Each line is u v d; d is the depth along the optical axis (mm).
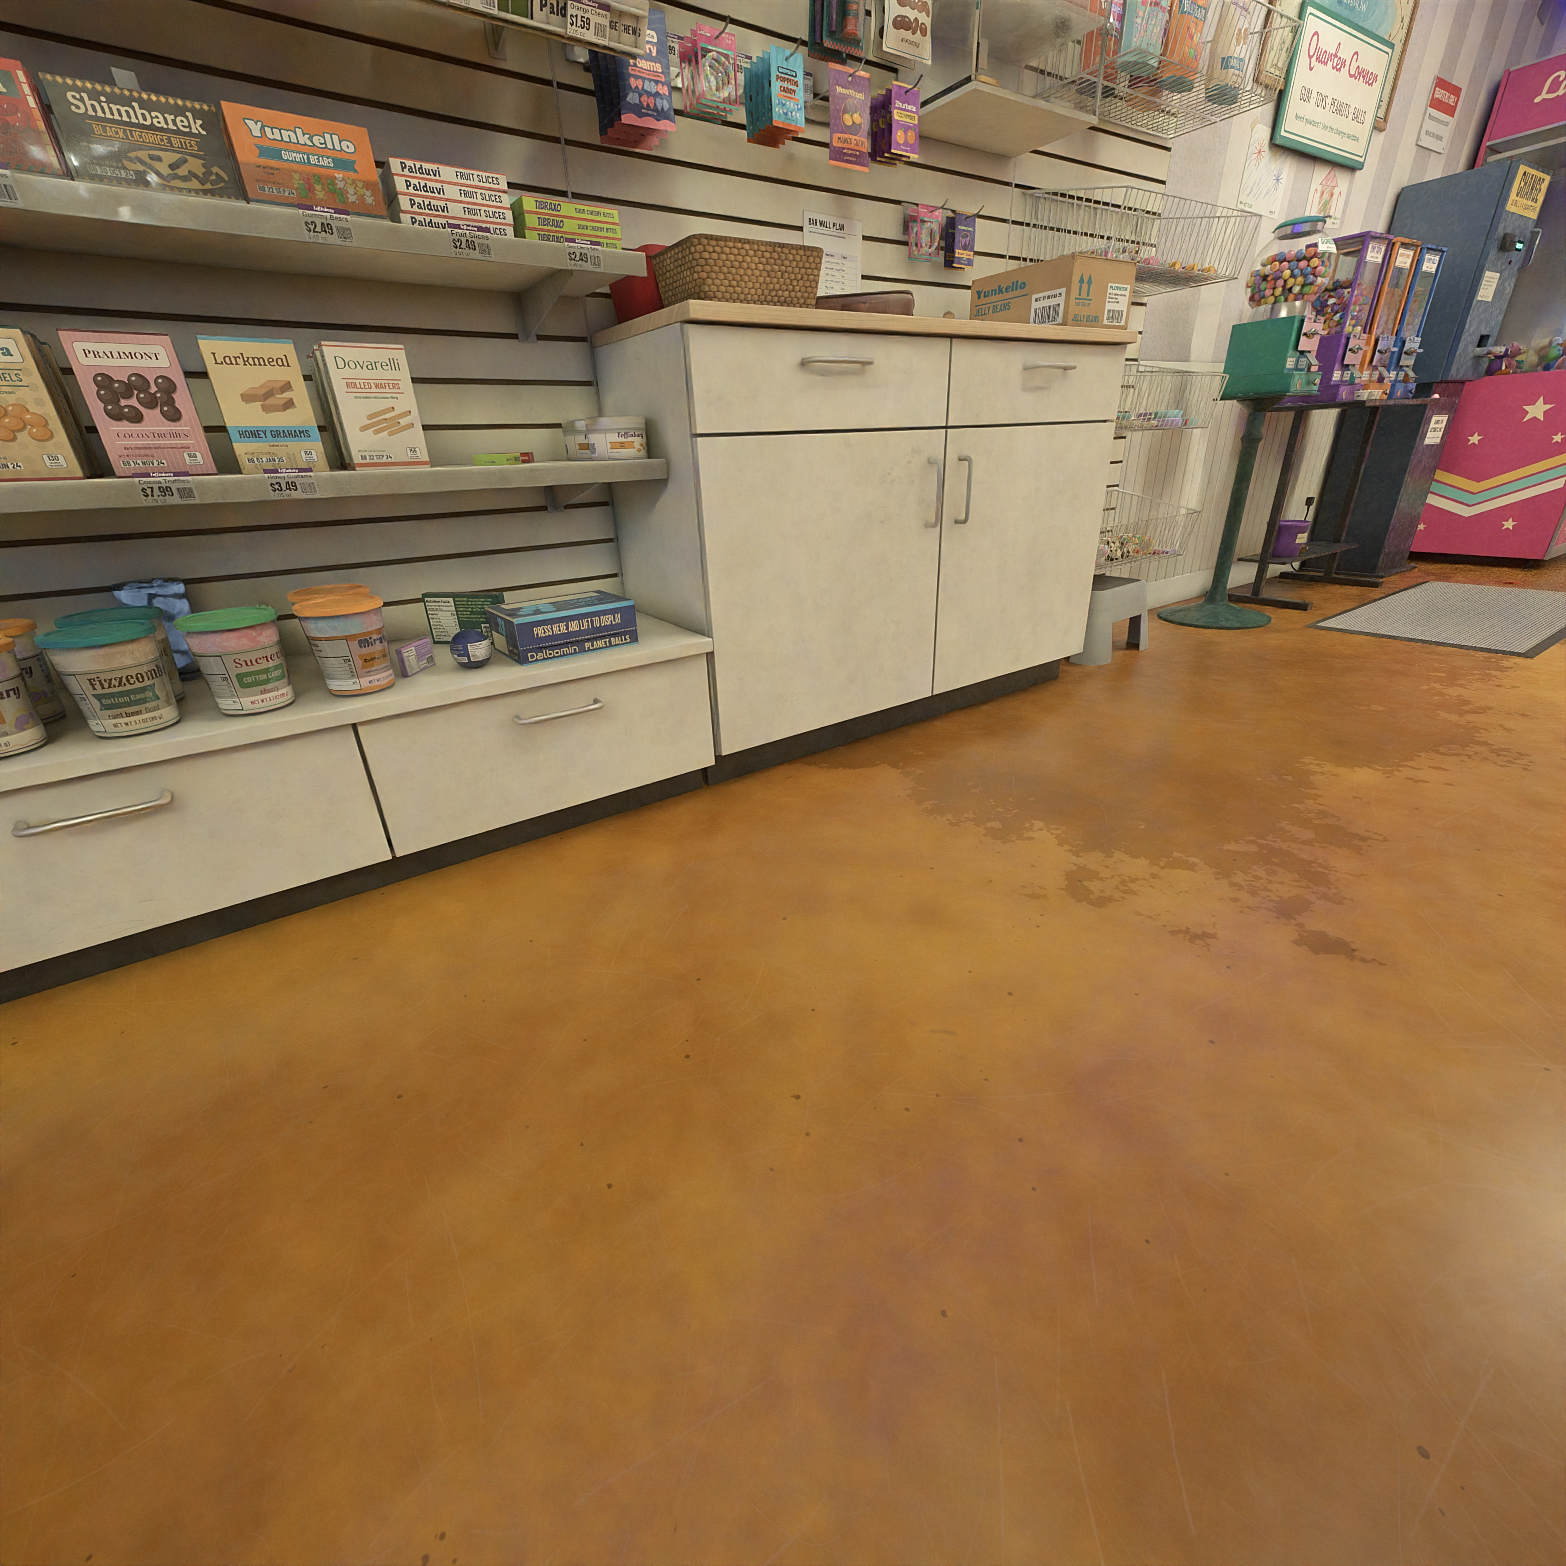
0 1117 851
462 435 1400
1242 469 2573
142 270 1105
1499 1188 710
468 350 1362
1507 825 1323
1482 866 1207
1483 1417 552
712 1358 597
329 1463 549
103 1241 711
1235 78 1913
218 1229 715
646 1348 606
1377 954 1018
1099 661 2302
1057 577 1931
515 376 1418
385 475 1098
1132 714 1898
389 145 1213
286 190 950
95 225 940
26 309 1065
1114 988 971
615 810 1476
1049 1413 558
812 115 1568
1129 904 1141
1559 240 3784
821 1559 492
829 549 1483
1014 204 1949
